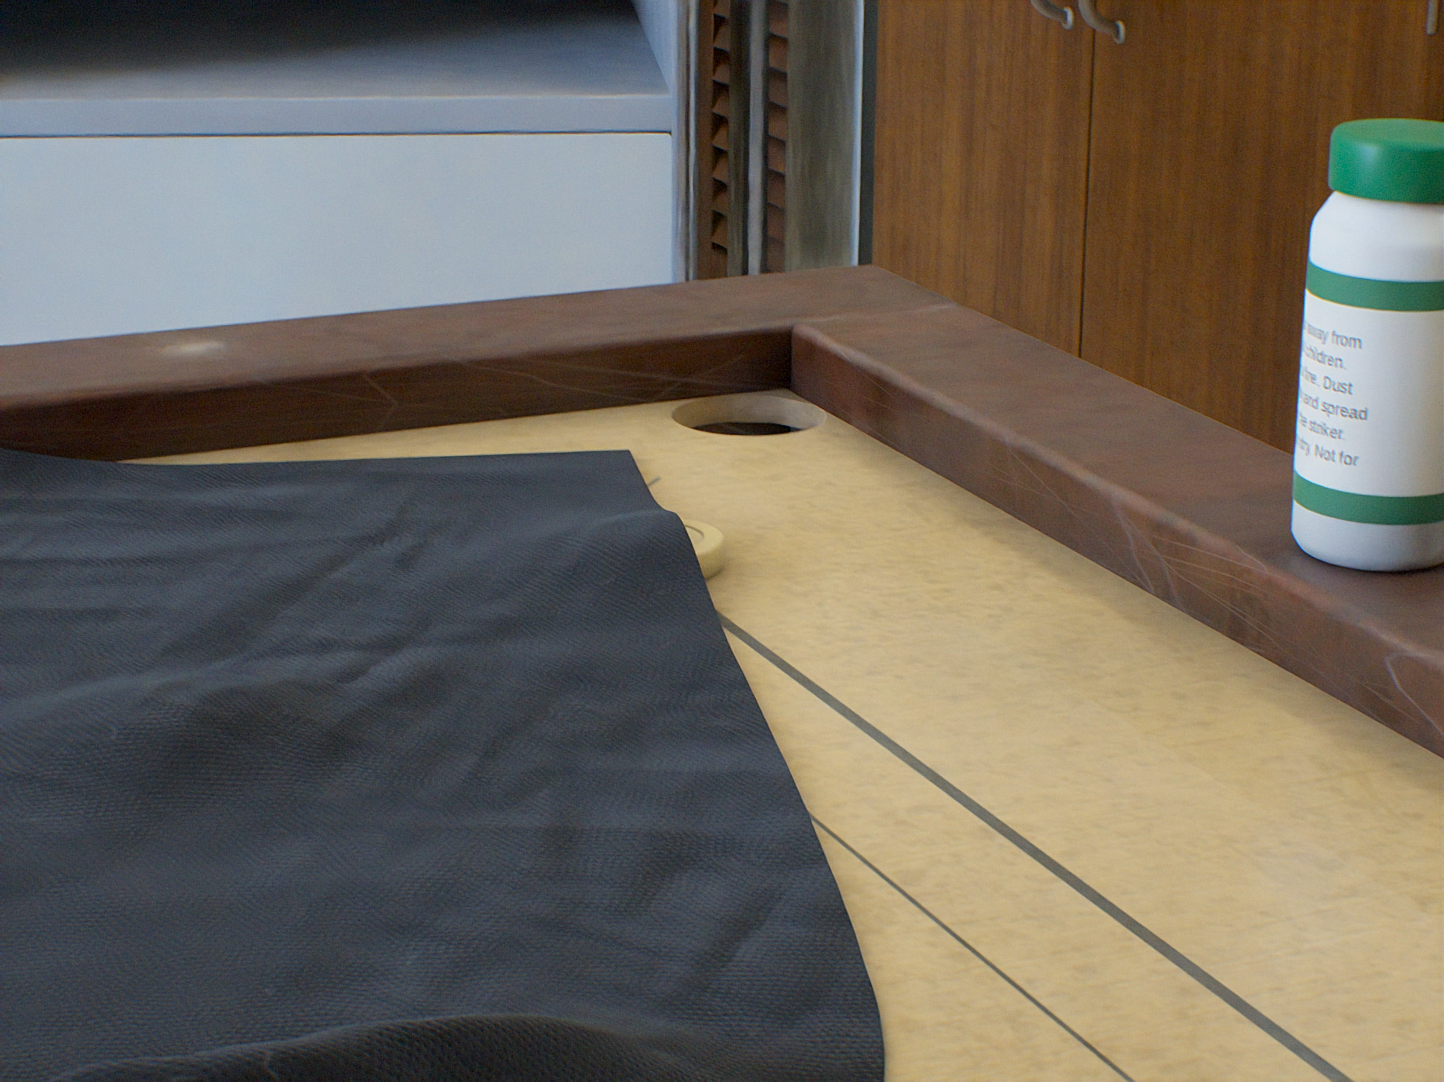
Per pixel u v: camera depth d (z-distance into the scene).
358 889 0.581
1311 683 0.693
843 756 0.650
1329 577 0.698
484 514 0.803
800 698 0.683
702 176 3.499
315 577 0.754
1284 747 0.657
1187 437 0.806
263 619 0.725
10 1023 0.528
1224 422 2.478
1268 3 2.355
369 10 1.883
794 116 1.948
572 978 0.546
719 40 3.420
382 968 0.549
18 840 0.602
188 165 1.599
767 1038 0.525
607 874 0.589
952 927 0.571
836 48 1.737
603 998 0.538
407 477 0.834
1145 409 0.831
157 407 0.852
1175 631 0.726
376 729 0.655
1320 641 0.688
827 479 0.841
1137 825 0.617
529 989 0.542
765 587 0.754
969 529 0.799
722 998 0.539
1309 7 2.307
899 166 2.938
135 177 1.598
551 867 0.591
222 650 0.704
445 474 0.837
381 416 0.879
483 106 1.603
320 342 0.892
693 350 0.913
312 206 1.611
